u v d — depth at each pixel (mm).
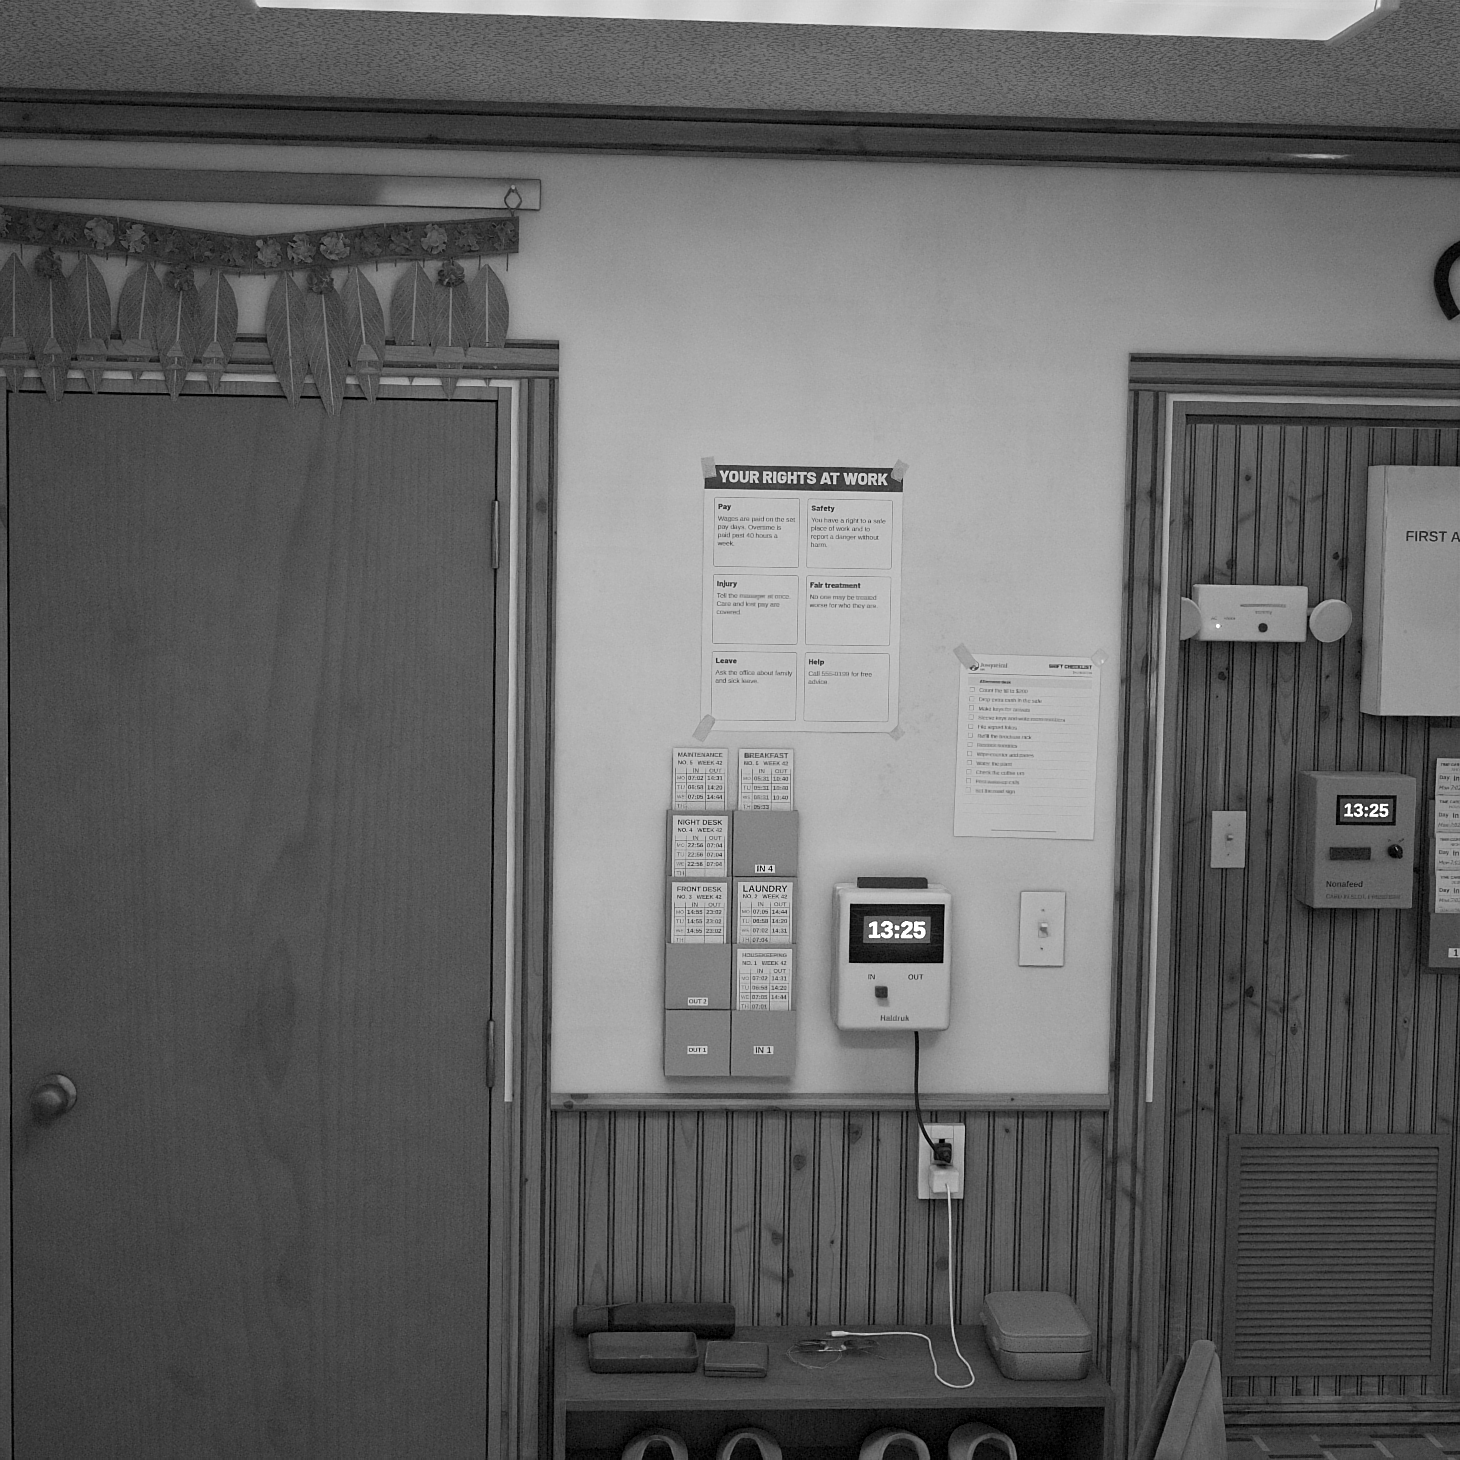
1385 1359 5217
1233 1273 5177
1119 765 3894
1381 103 3606
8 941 3807
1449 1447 5145
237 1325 3876
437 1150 3877
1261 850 5121
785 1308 3936
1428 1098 5185
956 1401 3622
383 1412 3903
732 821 3864
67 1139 3836
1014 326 3843
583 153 3773
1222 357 3854
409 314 3758
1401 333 3885
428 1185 3880
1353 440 5070
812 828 3880
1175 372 3851
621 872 3864
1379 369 3871
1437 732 5123
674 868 3845
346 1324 3888
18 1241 3843
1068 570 3877
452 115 3726
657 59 3361
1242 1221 5173
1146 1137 3955
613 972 3875
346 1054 3856
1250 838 5118
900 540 3854
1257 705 5097
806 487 3838
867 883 3827
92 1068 3831
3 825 3793
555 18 3100
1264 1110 5163
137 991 3826
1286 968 5144
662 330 3806
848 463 3841
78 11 3107
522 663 3818
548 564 3807
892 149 3797
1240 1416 5193
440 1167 3880
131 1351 3868
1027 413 3854
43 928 3809
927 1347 3839
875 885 3827
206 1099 3846
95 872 3808
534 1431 3906
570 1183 3896
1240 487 5061
